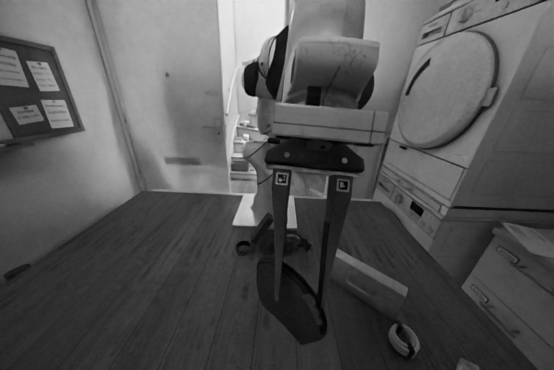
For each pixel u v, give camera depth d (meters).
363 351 0.484
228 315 0.551
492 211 0.845
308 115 0.147
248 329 0.520
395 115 1.367
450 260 0.967
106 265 0.693
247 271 0.691
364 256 0.777
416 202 1.031
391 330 0.502
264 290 0.252
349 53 0.137
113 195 1.599
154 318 0.537
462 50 0.761
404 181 1.136
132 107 1.637
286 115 0.148
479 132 0.727
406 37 1.178
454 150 0.827
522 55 0.608
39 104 1.070
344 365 0.457
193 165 1.839
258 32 3.465
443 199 0.873
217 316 0.548
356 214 1.059
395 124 1.251
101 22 1.397
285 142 0.203
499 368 0.463
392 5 1.116
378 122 0.144
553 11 0.559
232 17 3.303
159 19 1.377
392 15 1.135
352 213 1.067
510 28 0.642
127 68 1.515
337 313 0.567
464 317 0.570
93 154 1.410
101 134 1.467
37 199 1.089
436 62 0.882
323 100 0.192
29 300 0.569
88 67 1.347
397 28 1.160
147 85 1.561
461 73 0.759
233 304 0.581
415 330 0.533
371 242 0.855
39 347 0.468
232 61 3.427
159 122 1.681
